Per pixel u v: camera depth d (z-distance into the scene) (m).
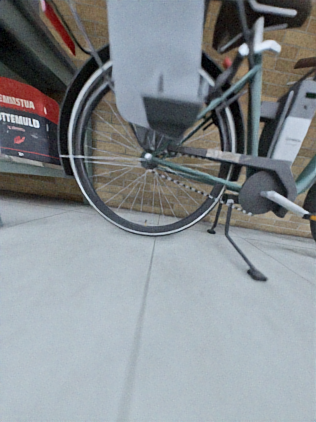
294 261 0.429
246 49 0.214
